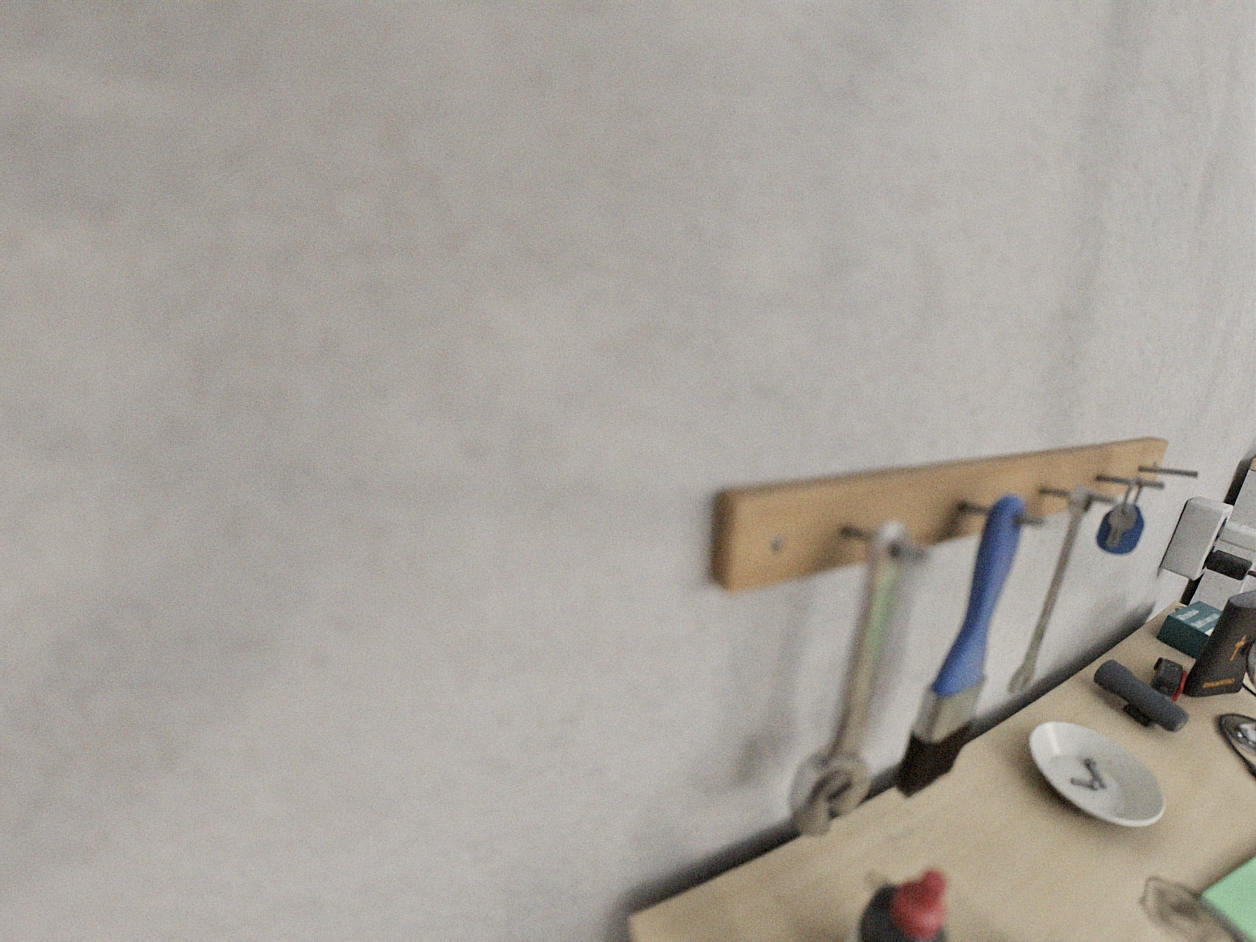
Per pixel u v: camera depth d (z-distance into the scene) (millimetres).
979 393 256
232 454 128
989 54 184
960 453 266
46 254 95
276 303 121
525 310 148
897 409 232
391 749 182
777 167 165
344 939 208
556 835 239
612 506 185
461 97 122
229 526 134
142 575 127
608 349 163
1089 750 353
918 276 209
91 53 86
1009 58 189
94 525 118
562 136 135
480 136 127
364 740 176
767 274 178
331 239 122
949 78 180
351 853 192
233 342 120
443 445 152
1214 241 343
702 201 159
